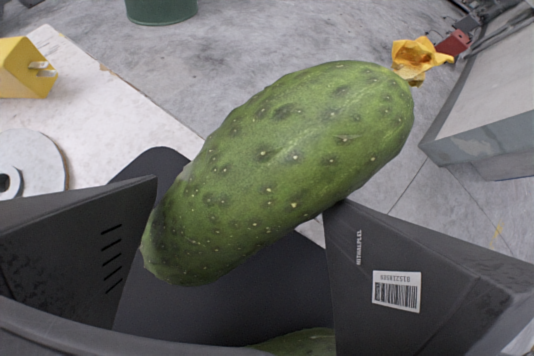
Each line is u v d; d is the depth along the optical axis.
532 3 0.751
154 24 0.937
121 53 0.892
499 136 0.743
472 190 1.215
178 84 0.926
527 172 0.962
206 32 1.005
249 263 0.150
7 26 0.746
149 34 0.938
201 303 0.138
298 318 0.149
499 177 1.156
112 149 0.146
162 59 0.930
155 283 0.134
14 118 0.130
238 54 1.016
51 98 0.140
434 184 1.135
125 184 0.066
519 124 0.631
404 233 0.050
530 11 0.883
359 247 0.066
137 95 0.156
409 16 1.485
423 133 1.182
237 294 0.144
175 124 0.159
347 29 1.228
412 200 1.080
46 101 0.139
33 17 0.796
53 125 0.138
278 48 1.073
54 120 0.139
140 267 0.134
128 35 0.914
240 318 0.141
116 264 0.061
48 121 0.137
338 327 0.063
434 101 1.269
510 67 0.844
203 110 0.930
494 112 0.750
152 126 0.155
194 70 0.953
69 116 0.142
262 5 1.125
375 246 0.058
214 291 0.141
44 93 0.134
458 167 1.211
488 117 0.767
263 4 1.128
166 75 0.921
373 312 0.051
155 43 0.937
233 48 1.017
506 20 1.388
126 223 0.066
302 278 0.155
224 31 1.028
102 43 0.878
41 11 0.812
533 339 1.332
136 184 0.070
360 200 1.011
